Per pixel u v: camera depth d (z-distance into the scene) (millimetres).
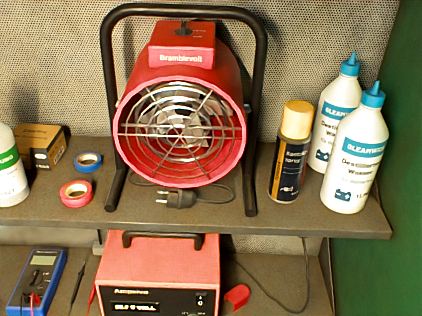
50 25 775
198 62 606
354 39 778
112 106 712
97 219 713
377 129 644
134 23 769
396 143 729
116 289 846
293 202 762
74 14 762
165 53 599
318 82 833
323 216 734
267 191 785
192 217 723
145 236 884
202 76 589
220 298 1030
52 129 838
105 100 869
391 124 751
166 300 866
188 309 884
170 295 855
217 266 874
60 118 899
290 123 662
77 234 1121
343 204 726
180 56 601
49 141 803
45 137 814
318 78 828
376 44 783
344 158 678
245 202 737
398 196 714
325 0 736
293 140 674
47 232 1119
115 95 703
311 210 746
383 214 743
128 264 872
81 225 715
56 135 825
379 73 811
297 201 765
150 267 867
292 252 1145
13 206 733
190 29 639
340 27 765
